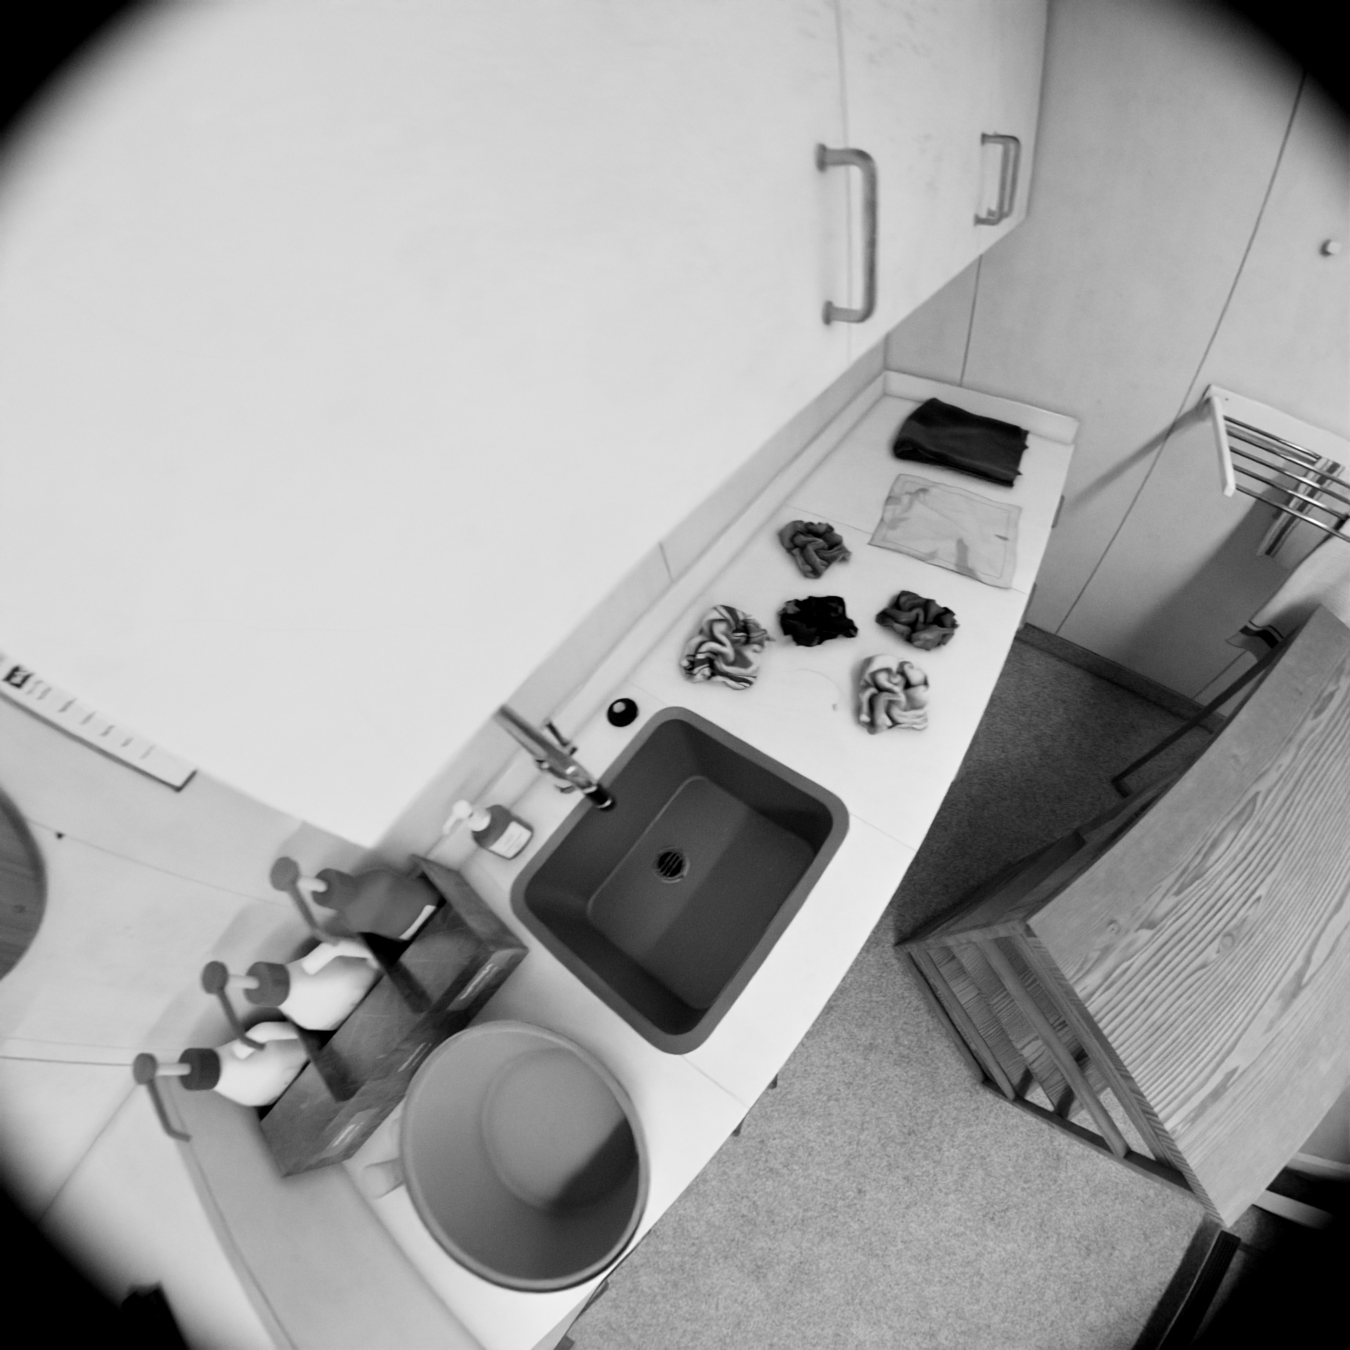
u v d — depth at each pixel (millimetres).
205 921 446
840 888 675
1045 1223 754
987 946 702
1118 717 1538
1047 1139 890
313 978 518
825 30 191
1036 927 514
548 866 795
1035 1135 906
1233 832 493
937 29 264
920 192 379
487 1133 536
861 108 254
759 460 1037
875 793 746
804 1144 1040
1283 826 469
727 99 180
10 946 242
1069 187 705
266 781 167
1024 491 1068
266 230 93
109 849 334
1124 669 1535
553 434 214
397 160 108
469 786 761
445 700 231
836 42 202
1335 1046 292
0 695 225
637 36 131
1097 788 1422
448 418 172
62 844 292
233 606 136
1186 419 886
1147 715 1510
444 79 101
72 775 292
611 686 941
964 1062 1077
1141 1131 422
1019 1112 956
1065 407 1098
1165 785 593
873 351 1265
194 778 399
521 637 256
